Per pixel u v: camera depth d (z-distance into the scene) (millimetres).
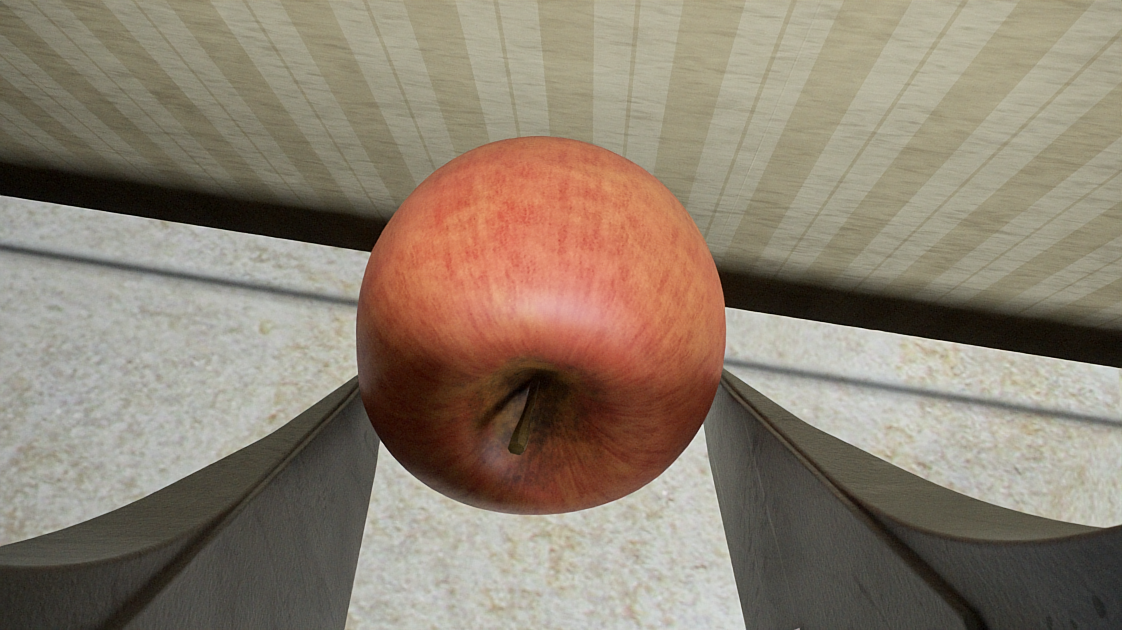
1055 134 453
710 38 420
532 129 544
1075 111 429
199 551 78
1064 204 527
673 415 120
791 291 770
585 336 109
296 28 472
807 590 103
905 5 373
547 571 410
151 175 745
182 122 623
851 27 394
